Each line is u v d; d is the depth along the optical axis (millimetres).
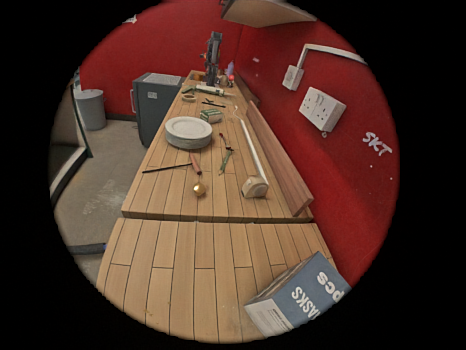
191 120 658
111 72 1846
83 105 1705
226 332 219
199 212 395
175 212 381
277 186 529
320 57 465
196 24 1611
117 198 1325
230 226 383
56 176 1141
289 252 357
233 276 297
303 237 395
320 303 171
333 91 416
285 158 507
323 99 410
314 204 464
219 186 476
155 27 1577
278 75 762
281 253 352
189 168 510
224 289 276
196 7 1479
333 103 374
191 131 597
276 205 463
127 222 335
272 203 466
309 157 508
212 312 243
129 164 1665
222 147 645
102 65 1761
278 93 754
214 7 1496
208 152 599
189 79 1434
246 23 1029
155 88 1449
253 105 876
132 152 1821
